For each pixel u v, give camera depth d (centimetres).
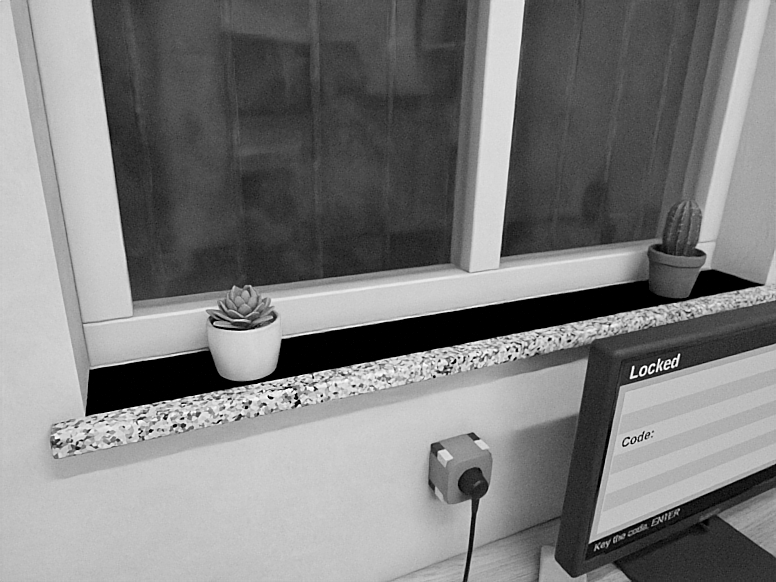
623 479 68.4
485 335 75.4
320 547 73.4
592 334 78.6
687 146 110.0
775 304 75.7
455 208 84.7
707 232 104.8
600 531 70.0
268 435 64.3
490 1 70.8
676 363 65.2
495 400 78.7
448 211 91.1
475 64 75.4
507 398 79.6
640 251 98.5
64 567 58.6
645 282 99.0
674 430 69.8
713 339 67.1
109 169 58.1
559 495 92.8
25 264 48.0
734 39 93.6
